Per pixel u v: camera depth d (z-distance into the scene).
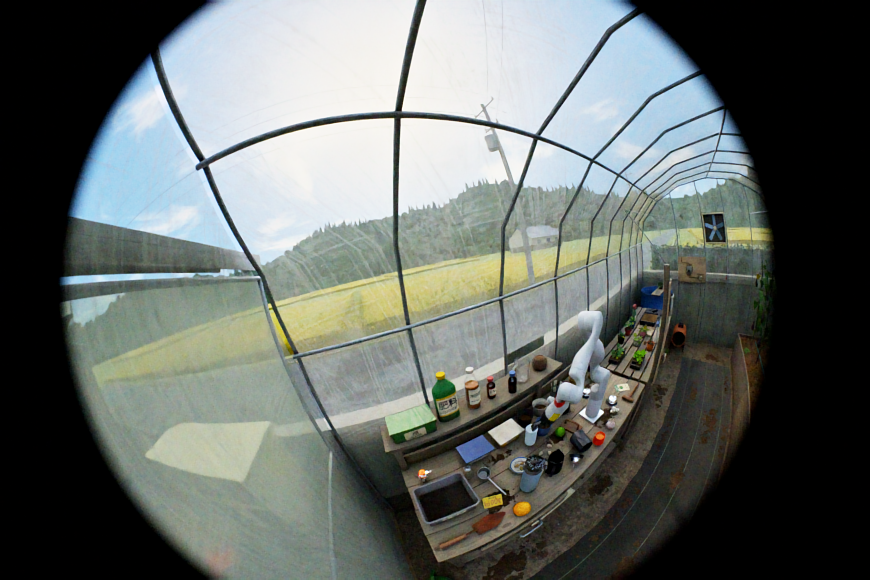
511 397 0.795
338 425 0.898
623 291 1.806
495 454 0.802
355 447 0.922
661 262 1.749
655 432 0.645
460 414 0.782
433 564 0.459
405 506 1.001
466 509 0.478
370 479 0.962
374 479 0.970
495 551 0.476
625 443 0.755
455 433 1.111
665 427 0.589
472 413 0.769
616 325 1.784
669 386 0.915
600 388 0.697
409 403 1.034
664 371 1.141
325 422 0.925
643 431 0.763
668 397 0.820
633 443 0.741
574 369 0.580
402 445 0.658
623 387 0.801
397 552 0.579
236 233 0.413
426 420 0.704
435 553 0.316
